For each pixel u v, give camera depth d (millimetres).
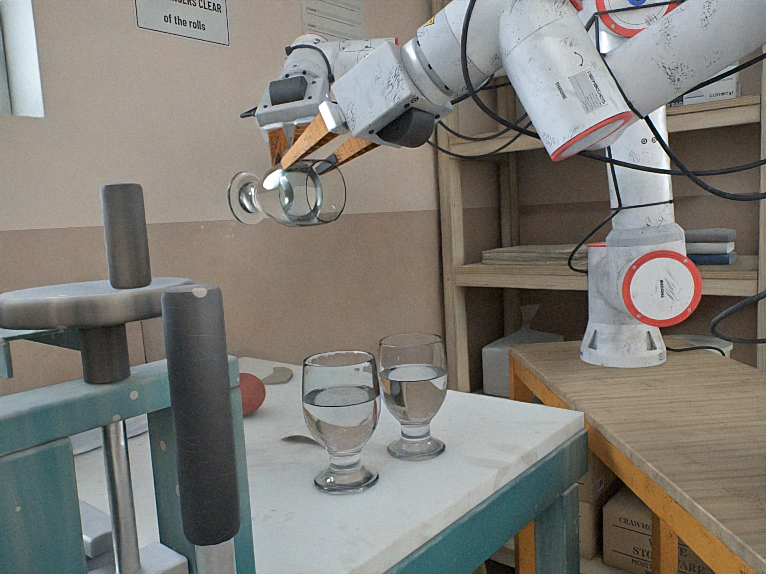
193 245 1251
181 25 1212
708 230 1606
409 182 1776
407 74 622
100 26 1095
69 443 318
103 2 1097
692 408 862
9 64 1090
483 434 773
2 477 295
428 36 606
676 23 601
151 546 390
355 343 1627
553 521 795
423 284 1844
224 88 1294
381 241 1692
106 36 1103
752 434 757
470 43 588
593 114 545
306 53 983
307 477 672
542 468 734
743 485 625
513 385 1295
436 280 1894
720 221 1769
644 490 708
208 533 289
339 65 995
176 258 1223
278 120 887
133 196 308
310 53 985
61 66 1047
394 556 533
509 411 855
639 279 948
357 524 564
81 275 1085
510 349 1303
